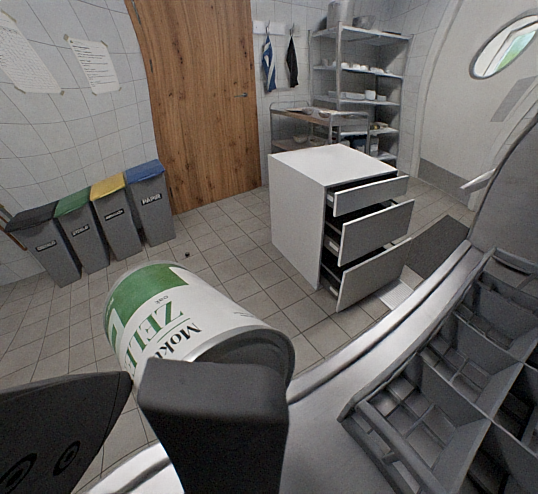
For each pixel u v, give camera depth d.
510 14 1.819
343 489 0.239
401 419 0.295
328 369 0.372
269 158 1.662
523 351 0.297
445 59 2.137
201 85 1.930
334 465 0.259
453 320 0.357
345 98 2.497
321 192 1.296
